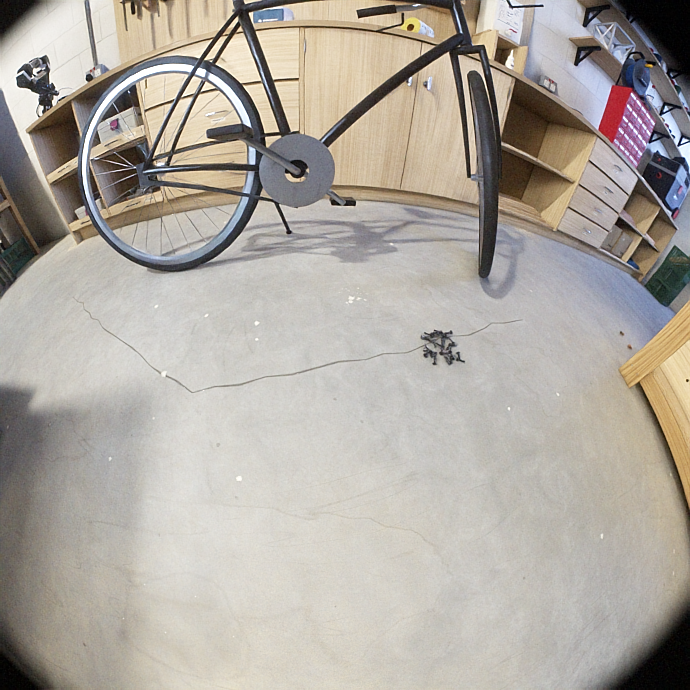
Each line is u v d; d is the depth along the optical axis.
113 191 0.890
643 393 0.391
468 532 0.264
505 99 0.564
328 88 0.641
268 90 0.350
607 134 0.503
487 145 0.293
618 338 0.571
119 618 0.123
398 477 0.331
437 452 0.355
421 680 0.105
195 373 0.438
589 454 0.310
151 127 0.636
